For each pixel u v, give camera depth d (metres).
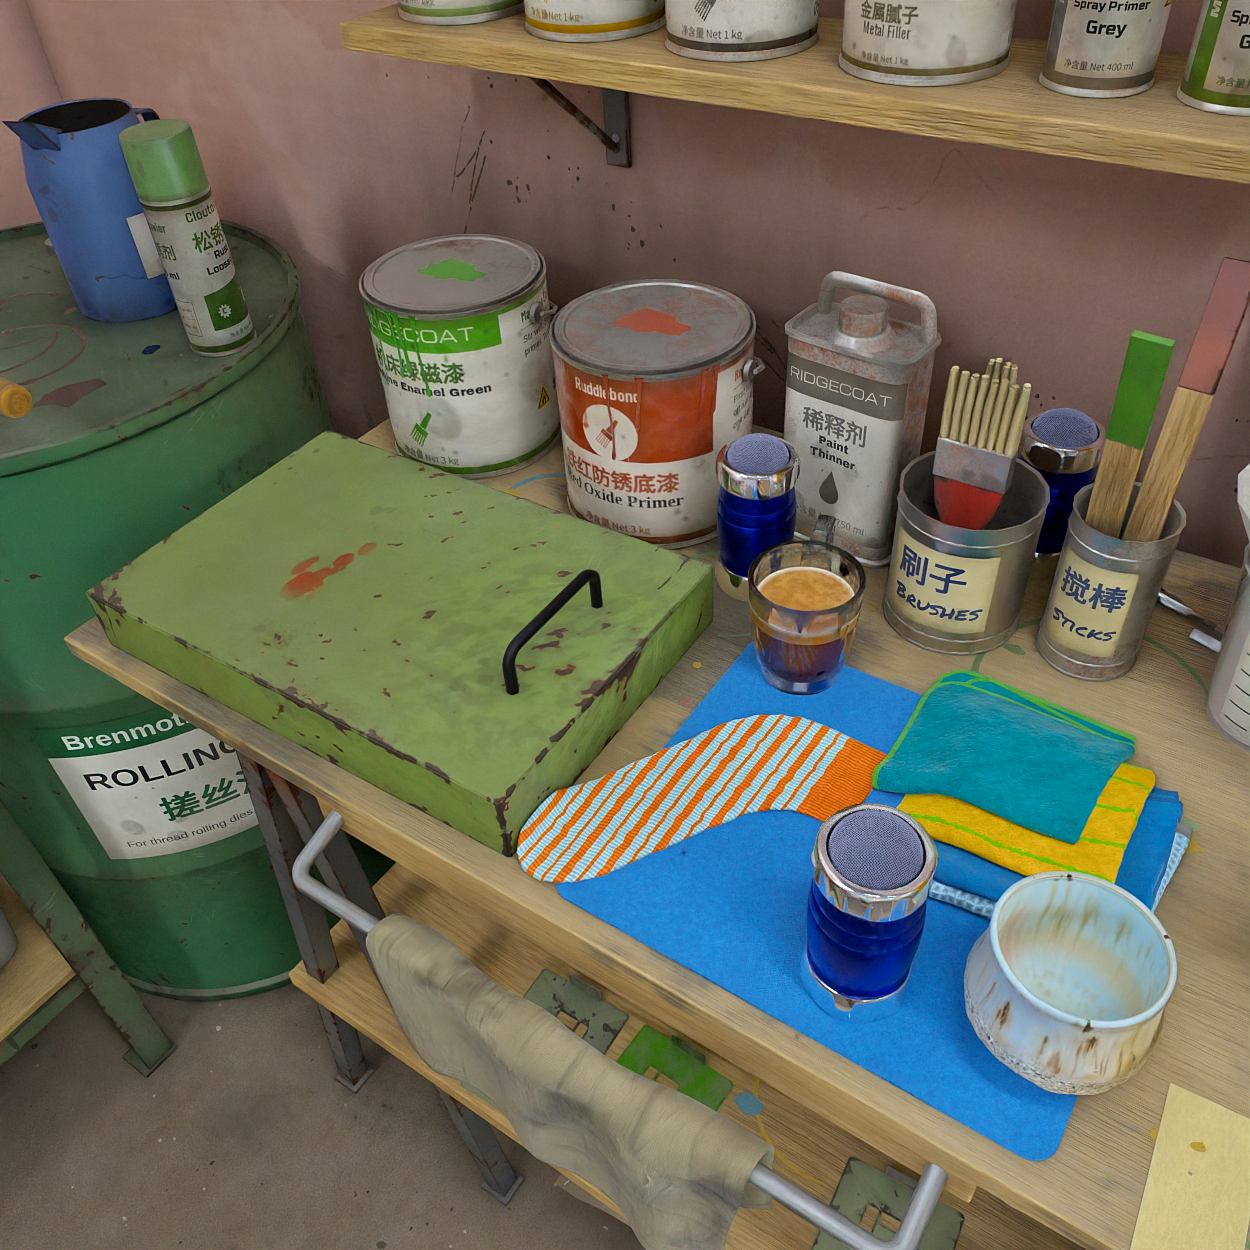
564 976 1.176
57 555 1.008
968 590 0.760
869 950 0.541
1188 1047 0.576
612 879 0.671
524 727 0.698
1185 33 0.684
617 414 0.833
